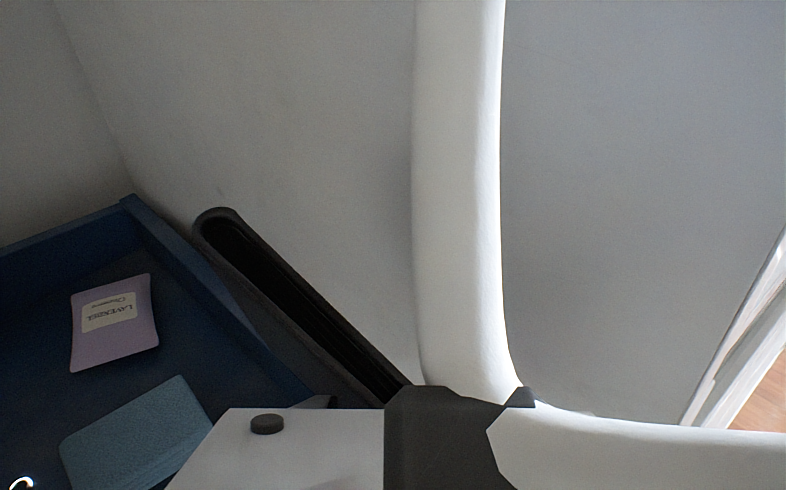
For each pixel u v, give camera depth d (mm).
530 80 174
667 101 146
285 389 476
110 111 561
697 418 395
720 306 165
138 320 524
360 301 351
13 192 580
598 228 184
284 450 98
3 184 570
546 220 199
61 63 554
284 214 370
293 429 106
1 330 549
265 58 286
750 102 132
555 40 161
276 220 385
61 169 601
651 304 184
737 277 157
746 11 123
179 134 443
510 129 190
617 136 162
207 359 513
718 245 156
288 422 109
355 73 237
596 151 170
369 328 362
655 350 193
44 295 574
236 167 390
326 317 164
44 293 573
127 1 383
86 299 549
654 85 147
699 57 135
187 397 450
